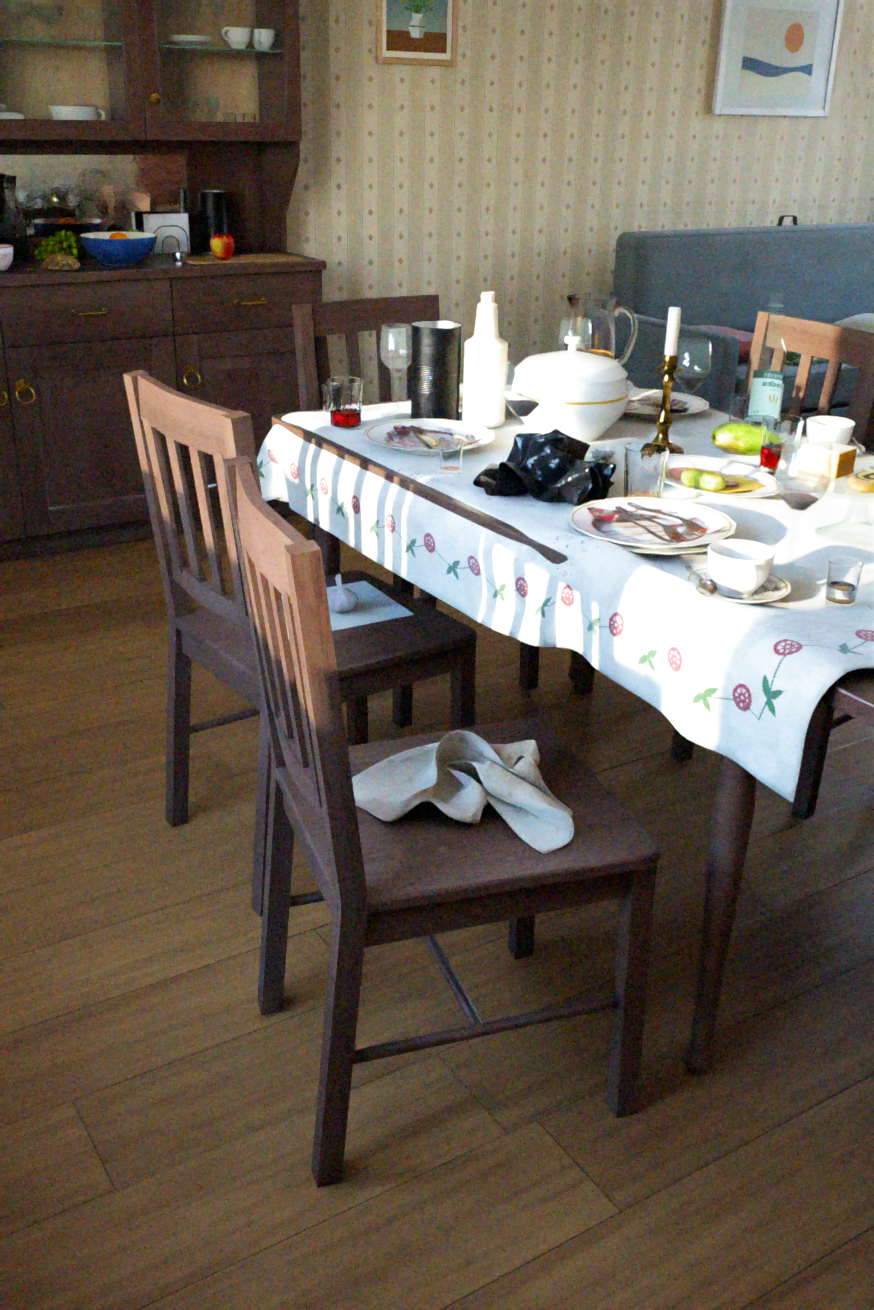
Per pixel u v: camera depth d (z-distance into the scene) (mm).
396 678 2260
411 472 2185
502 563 1919
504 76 4718
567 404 2328
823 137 5688
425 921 1580
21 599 3656
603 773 2770
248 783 2695
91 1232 1619
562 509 2012
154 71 3748
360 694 2222
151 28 3700
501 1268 1582
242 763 2777
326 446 2380
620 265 5124
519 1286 1558
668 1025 2010
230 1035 1967
